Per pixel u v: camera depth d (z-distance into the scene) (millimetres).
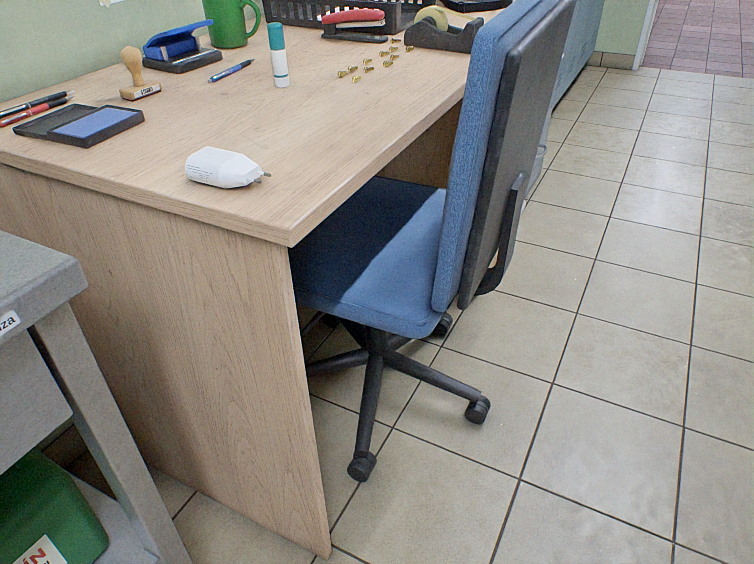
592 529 1063
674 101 2936
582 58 3017
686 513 1085
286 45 1130
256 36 1196
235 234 614
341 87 906
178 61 984
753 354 1429
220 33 1095
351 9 1180
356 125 771
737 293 1633
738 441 1217
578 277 1709
